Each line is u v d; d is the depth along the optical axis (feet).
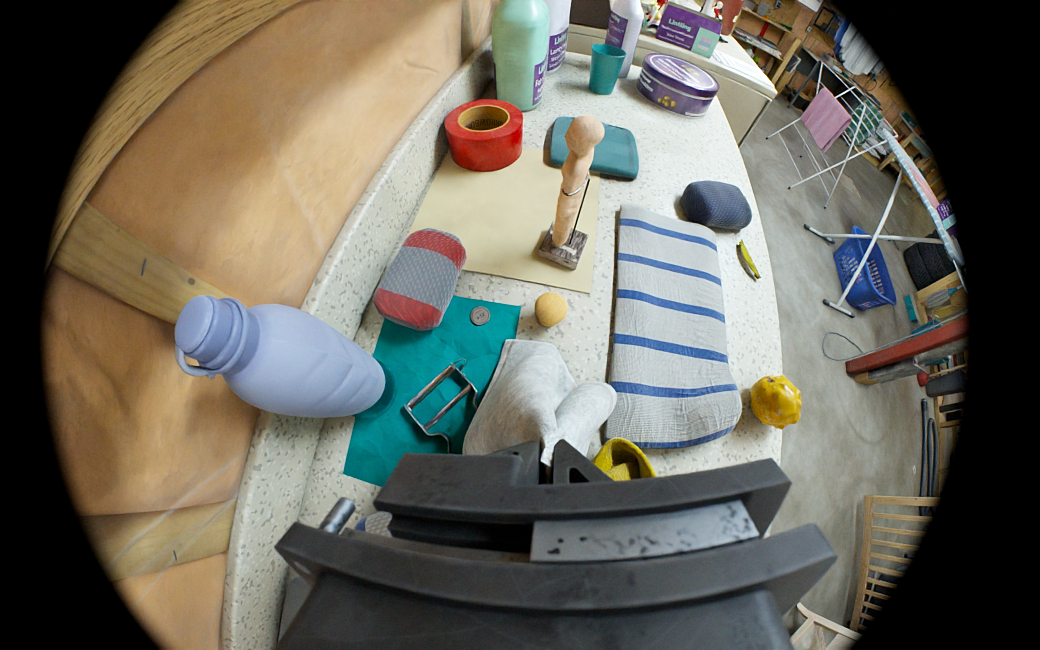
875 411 3.330
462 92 1.361
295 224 0.730
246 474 0.646
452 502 0.169
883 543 1.930
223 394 0.612
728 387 0.875
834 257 4.479
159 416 0.403
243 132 0.473
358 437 0.967
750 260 1.156
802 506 2.987
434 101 1.170
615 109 1.589
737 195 1.160
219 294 0.536
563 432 0.366
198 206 0.429
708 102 1.478
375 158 1.029
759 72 1.728
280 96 0.522
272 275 0.702
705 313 1.058
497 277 1.166
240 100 0.424
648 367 0.991
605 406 0.556
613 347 1.040
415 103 1.119
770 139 5.921
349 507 0.192
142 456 0.345
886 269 3.463
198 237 0.450
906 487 2.646
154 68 0.176
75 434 0.192
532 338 1.079
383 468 0.932
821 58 4.894
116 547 0.230
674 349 1.026
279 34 0.413
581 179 0.783
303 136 0.656
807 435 3.355
